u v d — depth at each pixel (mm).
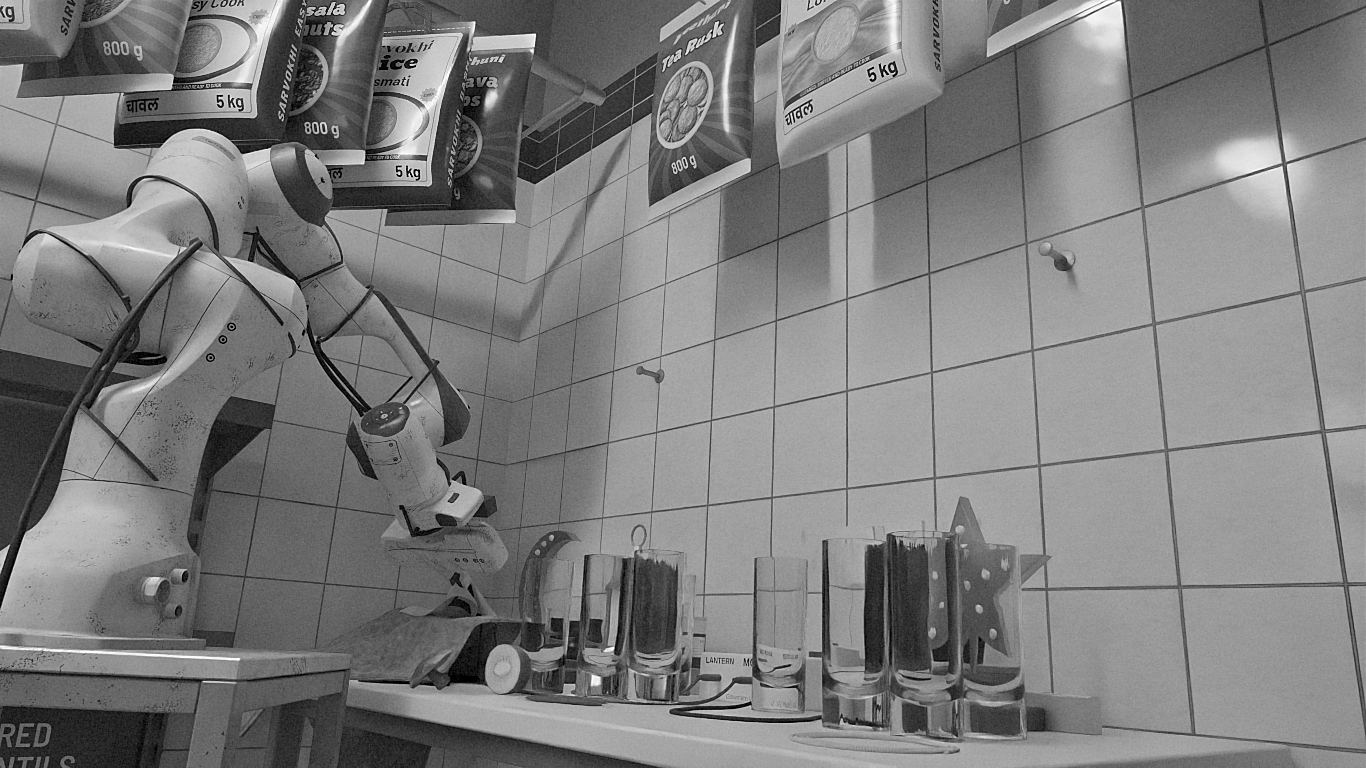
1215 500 976
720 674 1139
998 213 1260
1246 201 1019
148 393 841
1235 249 1017
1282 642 903
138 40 1230
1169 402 1034
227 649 920
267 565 1732
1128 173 1130
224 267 906
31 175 1587
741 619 1454
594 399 1901
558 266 2133
